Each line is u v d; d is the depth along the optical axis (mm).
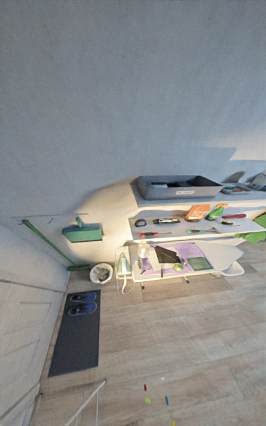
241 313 1280
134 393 864
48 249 1036
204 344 1079
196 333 1139
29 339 837
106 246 1132
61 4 221
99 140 407
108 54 270
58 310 1239
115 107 344
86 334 1107
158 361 990
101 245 1101
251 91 352
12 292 738
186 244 1150
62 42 252
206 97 350
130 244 1162
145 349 1044
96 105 336
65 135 384
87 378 911
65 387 876
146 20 243
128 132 399
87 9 227
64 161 450
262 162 562
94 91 314
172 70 301
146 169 519
